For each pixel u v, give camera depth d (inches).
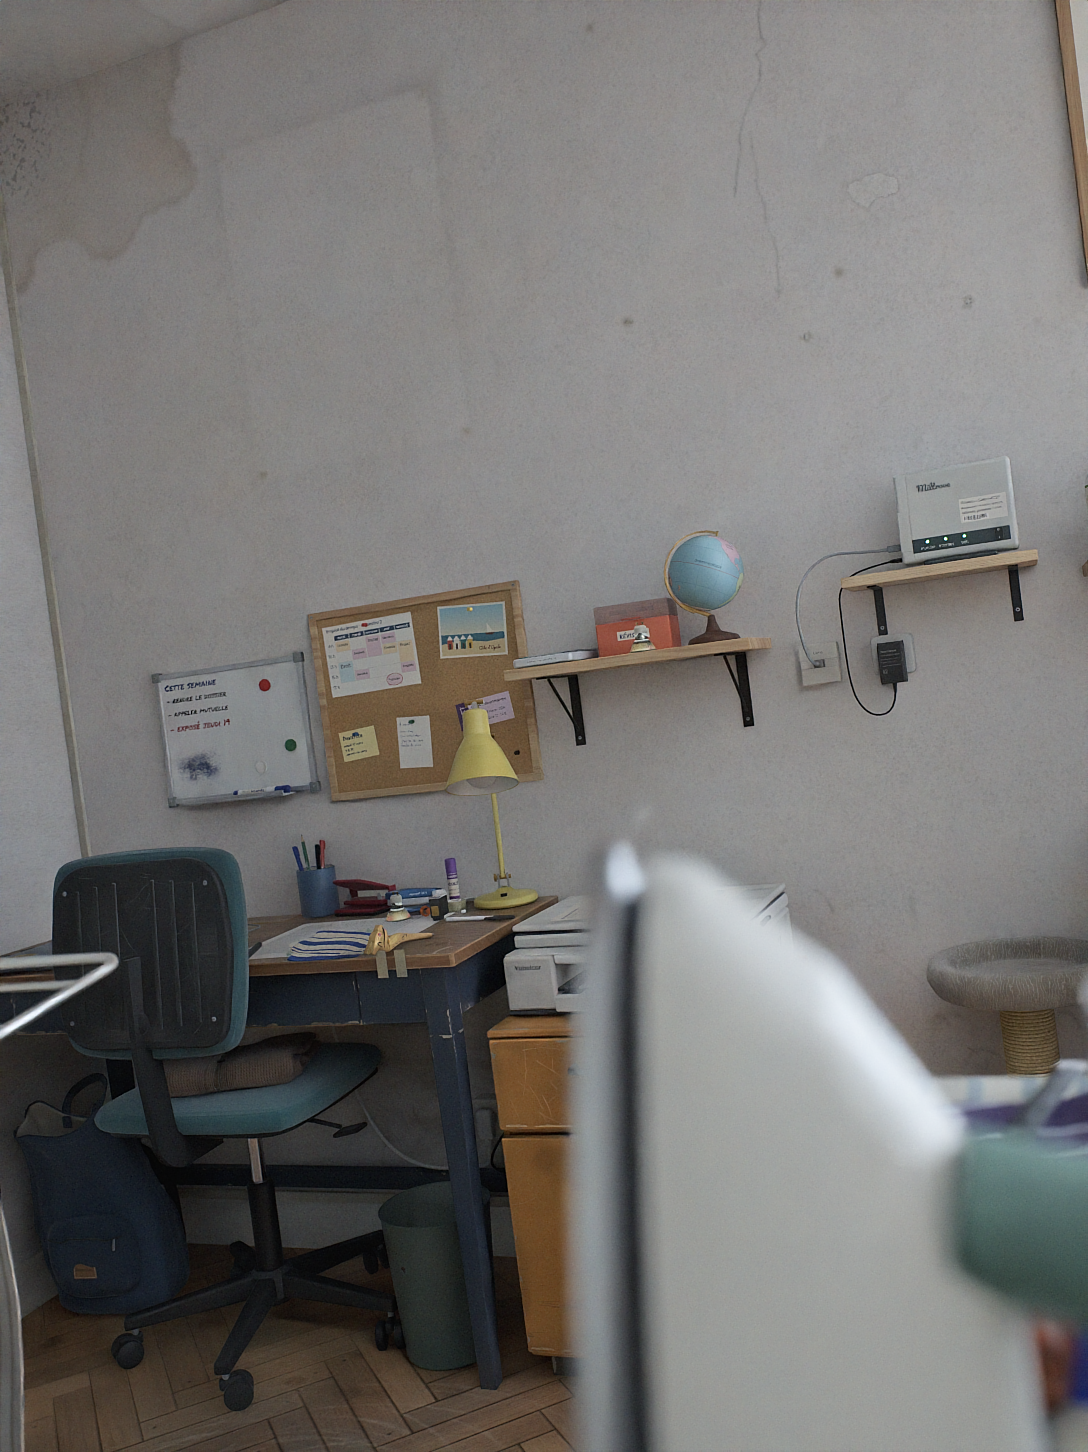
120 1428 83.60
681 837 95.60
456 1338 85.50
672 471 94.11
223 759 109.06
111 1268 97.93
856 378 89.08
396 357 101.43
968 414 86.64
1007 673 86.79
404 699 102.49
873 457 89.01
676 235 92.92
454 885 99.36
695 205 92.30
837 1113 7.78
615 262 94.65
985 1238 7.49
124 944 85.05
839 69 88.21
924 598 88.39
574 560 97.22
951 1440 7.34
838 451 89.82
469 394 99.42
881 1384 7.36
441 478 100.70
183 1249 102.95
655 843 96.35
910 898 89.98
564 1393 81.05
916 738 89.16
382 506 102.68
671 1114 7.86
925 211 86.81
